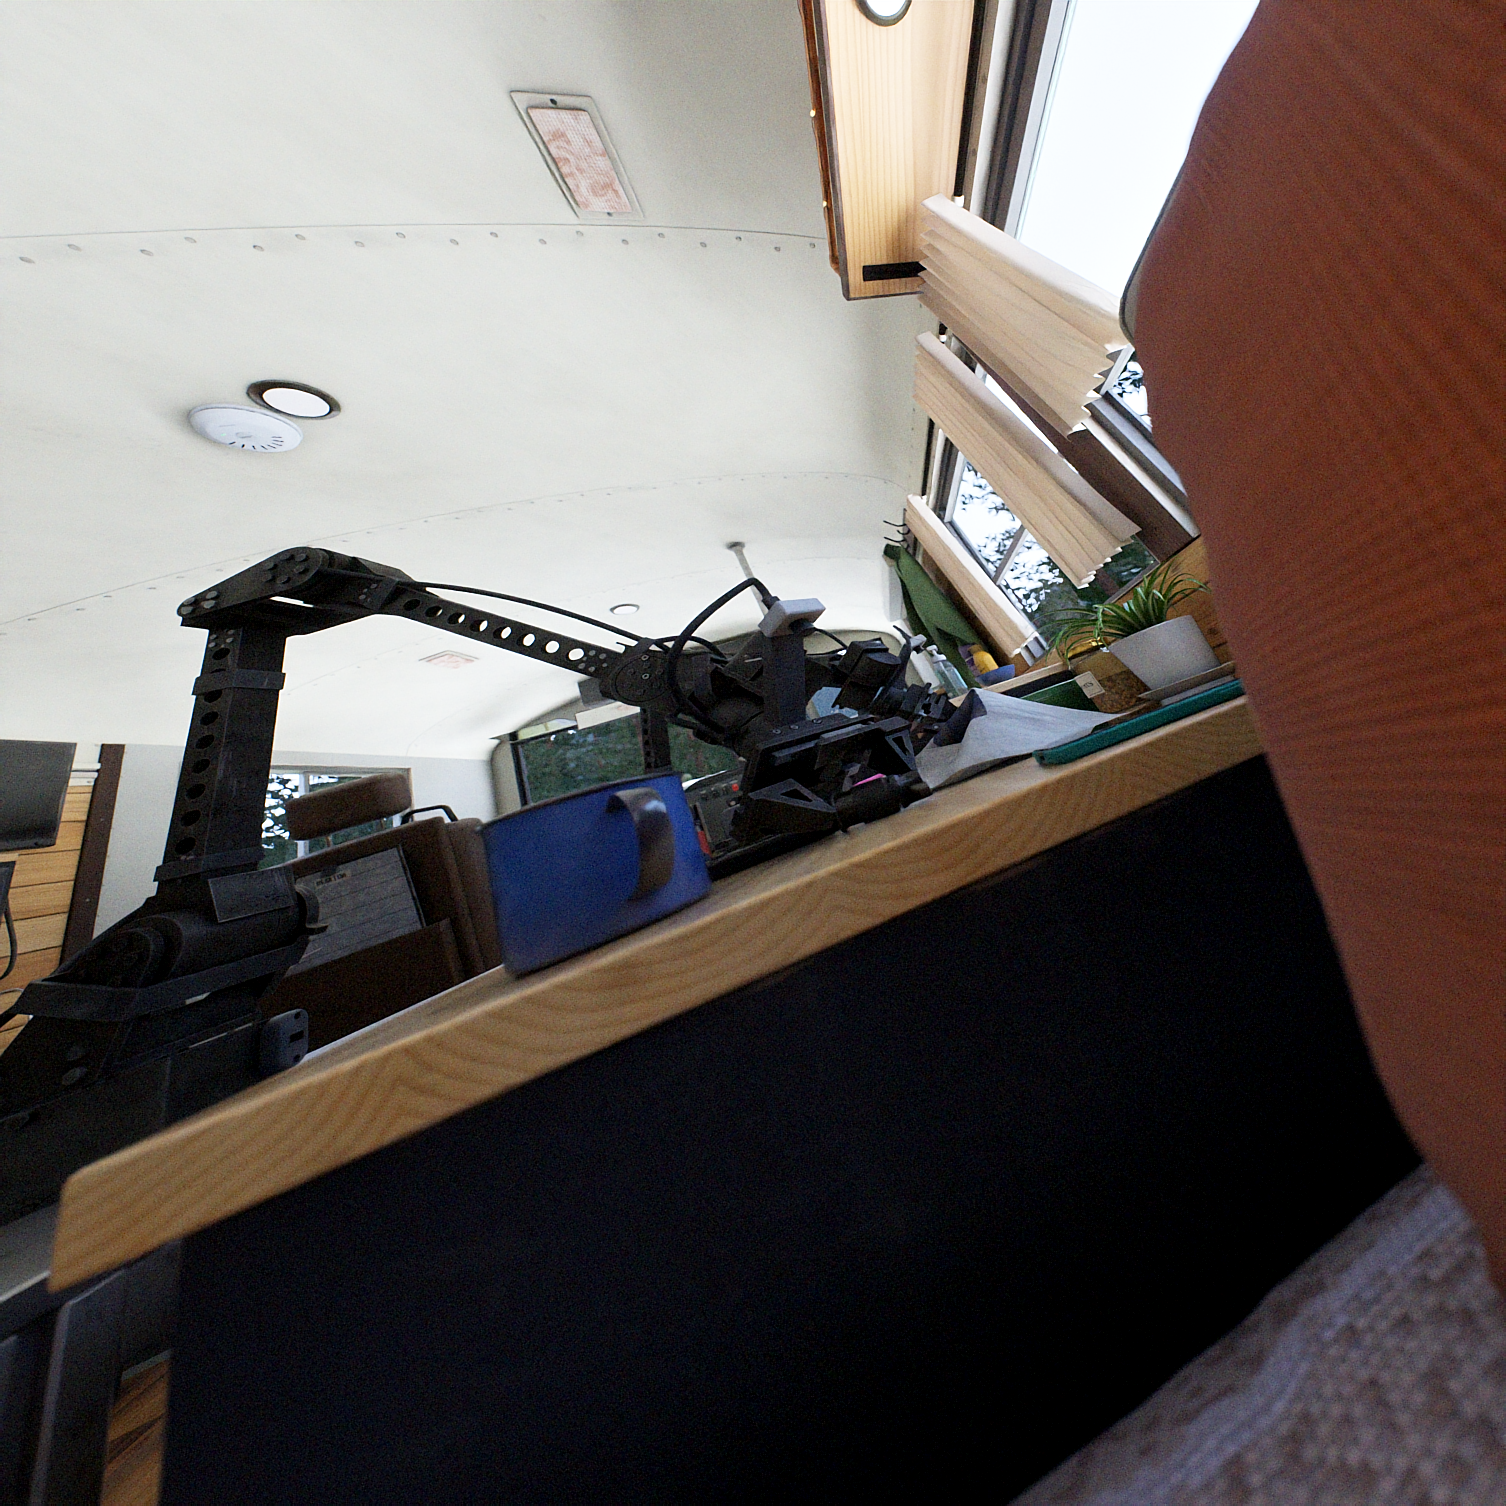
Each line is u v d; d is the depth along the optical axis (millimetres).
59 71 582
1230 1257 150
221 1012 367
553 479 1393
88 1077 312
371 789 1373
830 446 1482
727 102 726
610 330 1037
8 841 1113
